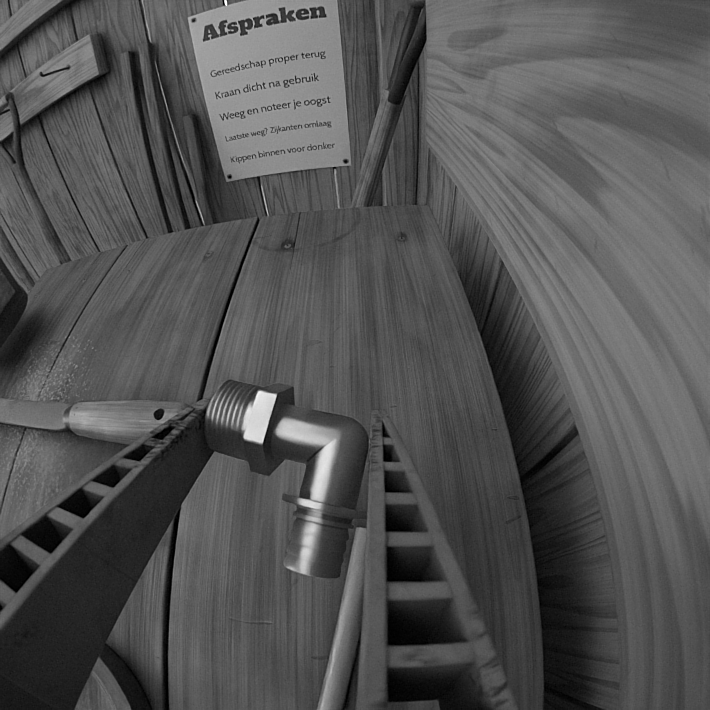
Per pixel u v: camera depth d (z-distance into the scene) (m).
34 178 0.569
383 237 0.323
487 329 0.352
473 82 0.143
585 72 0.059
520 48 0.086
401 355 0.230
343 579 0.145
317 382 0.221
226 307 0.279
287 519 0.167
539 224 0.116
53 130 0.485
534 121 0.099
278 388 0.108
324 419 0.103
